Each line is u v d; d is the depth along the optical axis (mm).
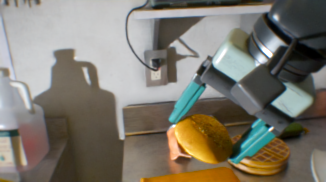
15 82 757
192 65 970
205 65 282
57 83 932
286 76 222
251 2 831
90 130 1000
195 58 964
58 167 832
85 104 967
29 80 918
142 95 982
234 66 241
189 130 300
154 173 750
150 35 920
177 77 977
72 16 872
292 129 892
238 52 234
